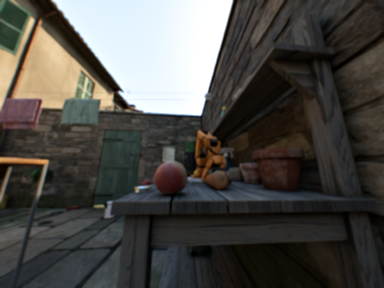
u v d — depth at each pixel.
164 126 3.706
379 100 0.300
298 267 0.487
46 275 1.104
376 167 0.295
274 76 0.455
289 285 0.528
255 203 0.258
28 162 1.065
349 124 0.348
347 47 0.353
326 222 0.293
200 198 0.269
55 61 4.474
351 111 0.350
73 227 2.018
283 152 0.373
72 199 3.123
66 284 1.020
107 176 3.293
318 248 0.415
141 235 0.246
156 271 1.160
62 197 3.107
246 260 0.883
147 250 0.243
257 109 0.699
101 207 3.100
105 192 3.210
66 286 1.002
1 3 3.143
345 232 0.291
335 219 0.296
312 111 0.380
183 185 0.295
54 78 4.458
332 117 0.341
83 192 3.167
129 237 0.244
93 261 1.278
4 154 3.200
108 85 7.488
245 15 1.027
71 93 5.121
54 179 3.184
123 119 3.650
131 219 0.251
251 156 0.858
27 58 3.639
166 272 0.848
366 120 0.315
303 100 0.496
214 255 1.023
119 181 3.291
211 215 0.276
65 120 1.697
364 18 0.320
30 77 3.784
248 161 0.898
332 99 0.354
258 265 0.750
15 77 3.453
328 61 0.383
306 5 0.486
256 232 0.276
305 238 0.282
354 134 0.335
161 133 3.654
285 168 0.376
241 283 0.771
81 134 3.466
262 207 0.257
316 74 0.372
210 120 2.399
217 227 0.271
